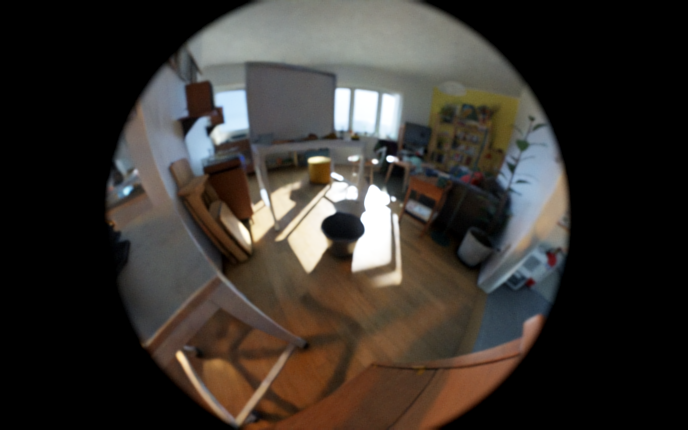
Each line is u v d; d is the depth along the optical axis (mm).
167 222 163
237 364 369
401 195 2069
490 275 645
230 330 503
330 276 893
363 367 439
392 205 1774
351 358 479
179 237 138
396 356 470
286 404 268
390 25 741
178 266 101
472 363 63
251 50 1150
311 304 720
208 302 98
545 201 281
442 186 930
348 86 2457
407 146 3267
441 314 625
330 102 1449
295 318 639
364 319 654
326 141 1067
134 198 265
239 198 1054
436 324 579
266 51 1297
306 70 1043
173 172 433
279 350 482
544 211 287
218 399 190
